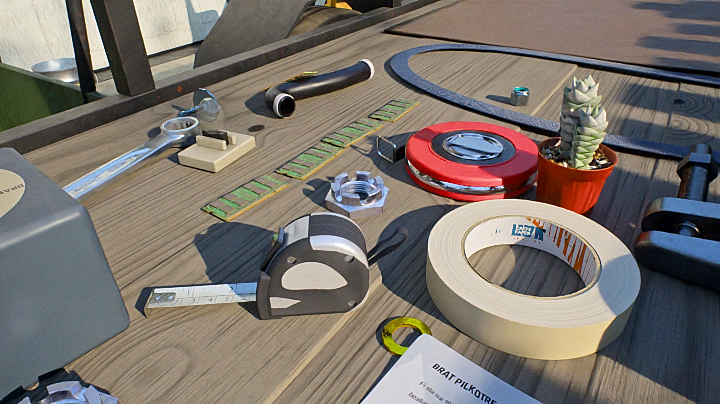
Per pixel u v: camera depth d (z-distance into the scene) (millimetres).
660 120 521
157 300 281
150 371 249
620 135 490
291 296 268
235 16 882
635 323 274
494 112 527
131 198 398
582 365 252
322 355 260
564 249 318
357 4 1193
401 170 428
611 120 523
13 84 847
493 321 252
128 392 239
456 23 899
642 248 305
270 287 264
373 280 306
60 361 246
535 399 234
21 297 220
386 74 666
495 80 633
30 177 251
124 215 377
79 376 247
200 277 311
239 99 596
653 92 594
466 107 554
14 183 246
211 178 424
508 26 877
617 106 557
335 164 440
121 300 262
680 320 275
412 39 834
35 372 238
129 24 543
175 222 367
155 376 247
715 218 297
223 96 606
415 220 362
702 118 520
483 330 259
